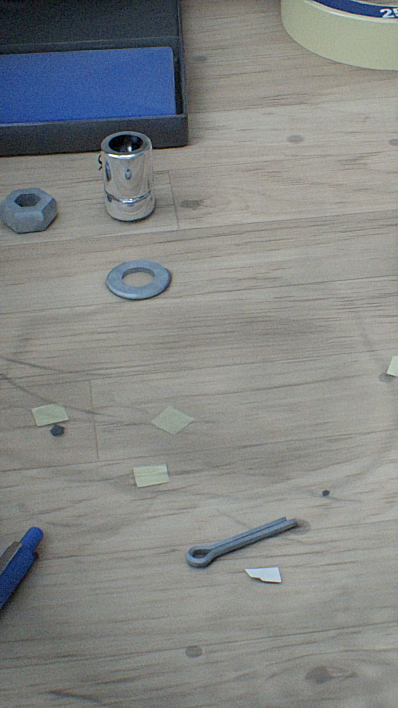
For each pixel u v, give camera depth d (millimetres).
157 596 576
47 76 810
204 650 558
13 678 546
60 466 624
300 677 550
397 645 562
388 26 835
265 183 769
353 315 697
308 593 579
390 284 713
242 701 542
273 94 829
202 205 755
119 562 588
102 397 654
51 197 740
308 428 643
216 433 640
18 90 800
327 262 724
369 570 588
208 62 851
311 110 818
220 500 612
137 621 567
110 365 669
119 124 779
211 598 576
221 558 590
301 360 674
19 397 653
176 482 619
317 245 734
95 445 633
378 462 630
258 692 545
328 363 673
